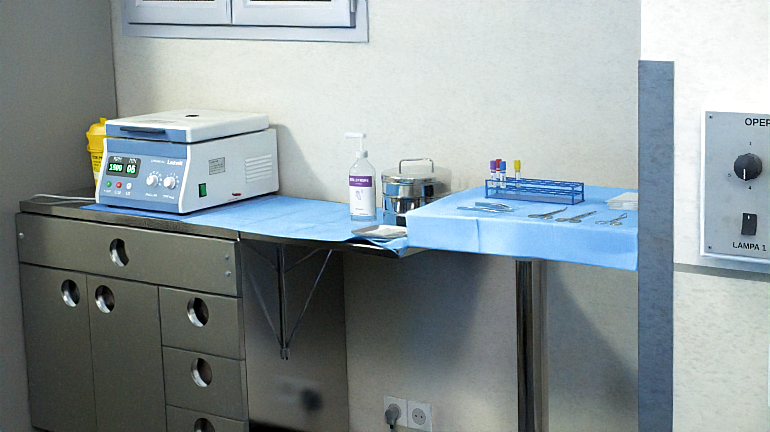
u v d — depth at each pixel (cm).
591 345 412.6
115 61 506.3
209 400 434.5
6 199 474.1
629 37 389.9
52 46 483.6
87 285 458.1
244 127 453.9
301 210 441.7
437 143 432.2
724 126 189.4
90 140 481.4
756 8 187.6
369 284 456.2
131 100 504.9
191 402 439.2
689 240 198.6
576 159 405.5
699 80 193.9
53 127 486.8
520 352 362.5
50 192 488.2
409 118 436.7
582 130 402.9
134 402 454.2
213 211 444.3
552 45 404.0
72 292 467.6
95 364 462.0
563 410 421.7
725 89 191.9
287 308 439.0
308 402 450.7
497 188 367.4
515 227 334.2
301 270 442.7
